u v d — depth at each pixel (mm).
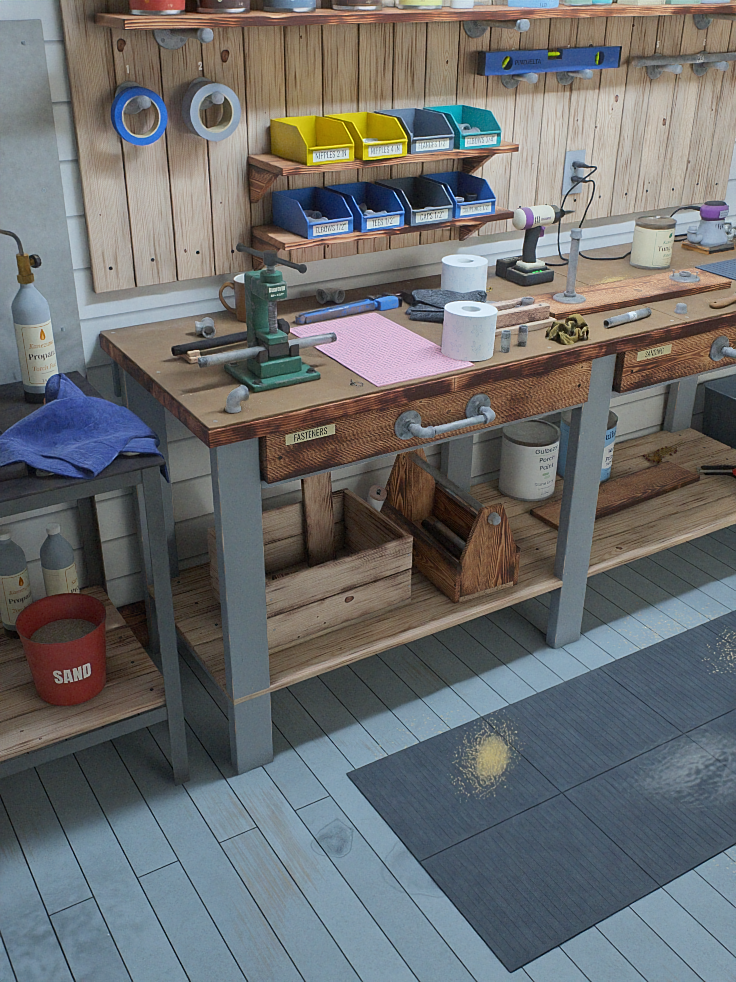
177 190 2269
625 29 2728
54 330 2261
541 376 2279
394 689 2599
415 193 2566
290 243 2272
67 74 2071
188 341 2270
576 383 2346
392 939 1945
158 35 2108
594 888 2050
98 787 2286
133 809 2229
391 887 2053
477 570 2540
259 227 2386
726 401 3407
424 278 2720
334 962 1900
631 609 2926
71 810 2224
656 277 2686
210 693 2577
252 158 2301
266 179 2271
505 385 2233
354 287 2639
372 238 2380
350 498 2649
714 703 2556
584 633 2820
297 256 2493
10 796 2259
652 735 2451
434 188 2492
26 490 1816
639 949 1932
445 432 2197
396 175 2545
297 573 2316
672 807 2246
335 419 2029
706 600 2970
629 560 2765
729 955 1923
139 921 1974
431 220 2436
